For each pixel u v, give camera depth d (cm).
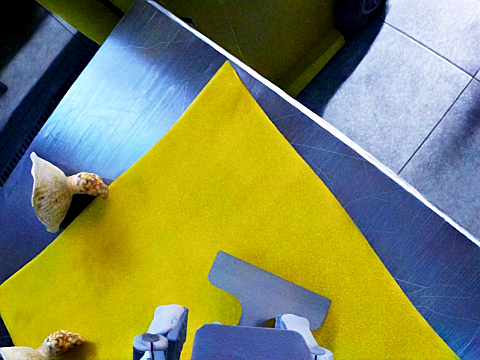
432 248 26.7
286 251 29.7
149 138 35.1
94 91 37.9
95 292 34.3
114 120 36.6
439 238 26.7
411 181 110.1
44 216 32.8
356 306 27.5
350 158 29.4
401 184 28.0
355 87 119.0
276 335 9.3
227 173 32.1
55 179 33.1
